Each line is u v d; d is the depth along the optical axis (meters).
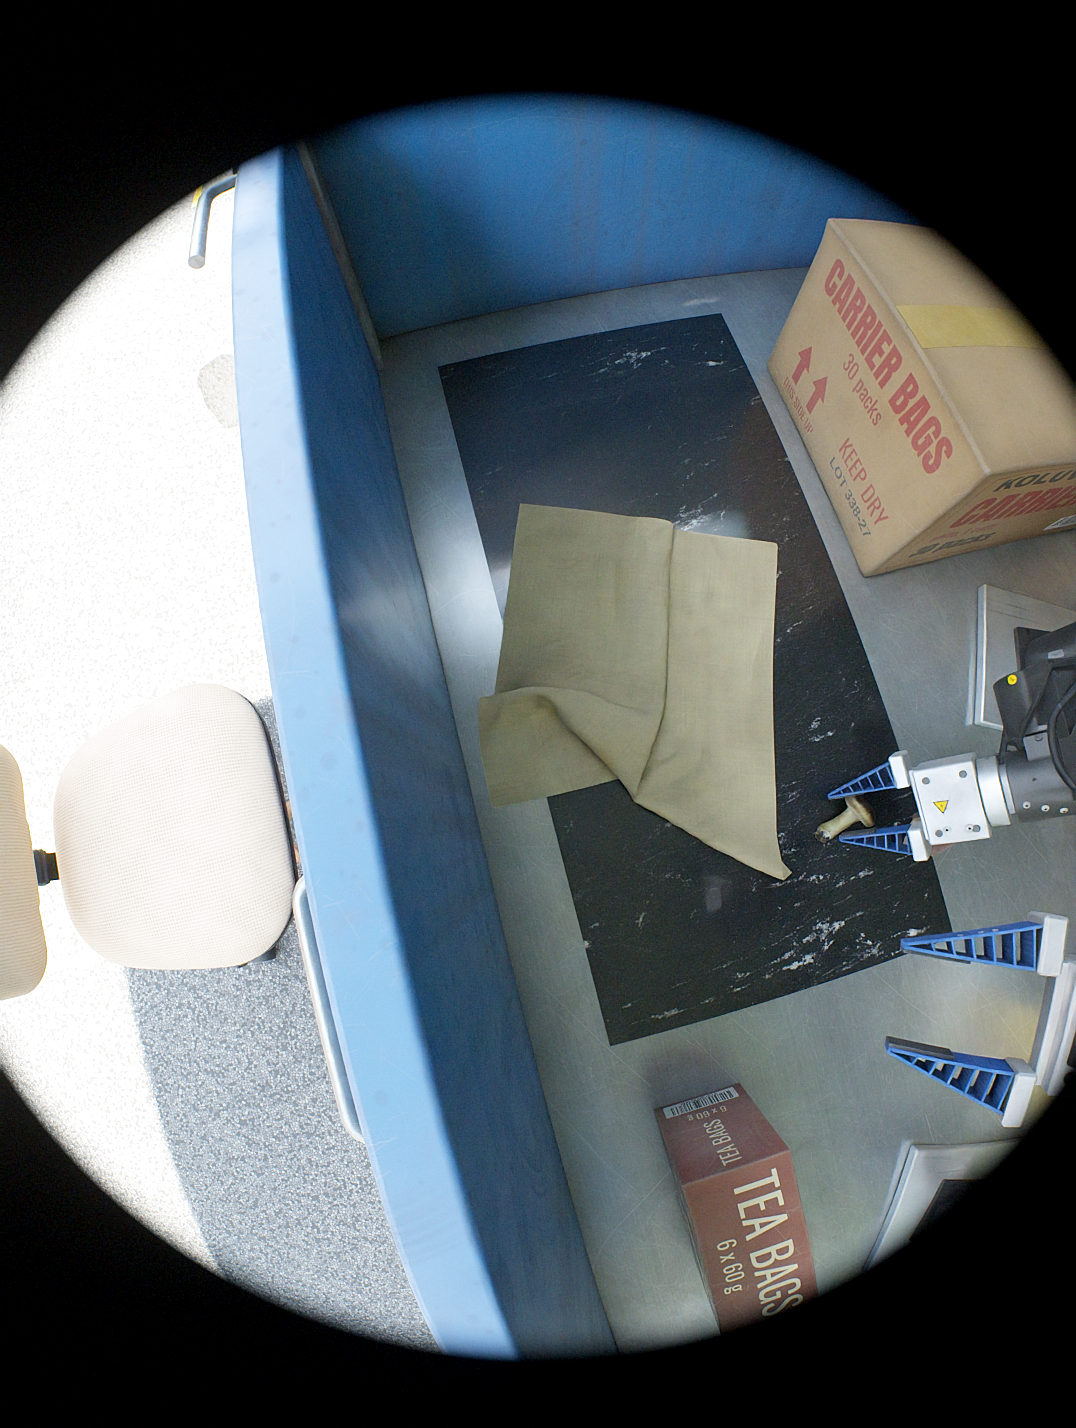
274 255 0.269
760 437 0.594
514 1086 0.349
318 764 0.219
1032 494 0.433
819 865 0.514
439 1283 0.183
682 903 0.511
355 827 0.215
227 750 0.841
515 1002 0.459
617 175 0.489
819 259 0.458
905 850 0.463
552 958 0.507
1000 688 0.412
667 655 0.546
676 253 0.601
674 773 0.526
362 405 0.436
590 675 0.549
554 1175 0.403
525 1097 0.378
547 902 0.516
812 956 0.500
